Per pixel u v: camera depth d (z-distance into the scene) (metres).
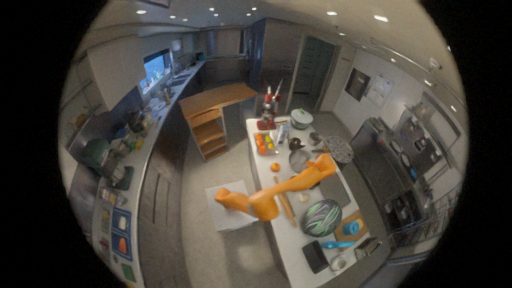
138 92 1.206
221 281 0.660
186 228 1.112
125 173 0.560
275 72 2.230
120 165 0.544
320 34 1.711
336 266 0.383
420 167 0.866
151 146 0.939
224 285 0.619
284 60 2.070
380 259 0.607
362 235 0.551
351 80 2.546
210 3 0.611
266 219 0.356
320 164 0.482
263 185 0.925
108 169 0.460
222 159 2.010
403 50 0.411
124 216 0.381
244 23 2.342
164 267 0.385
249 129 1.359
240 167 1.945
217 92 1.652
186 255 0.824
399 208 0.965
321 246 0.566
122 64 0.548
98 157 0.293
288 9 0.817
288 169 1.050
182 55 2.800
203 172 1.785
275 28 1.573
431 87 0.453
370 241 0.481
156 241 0.526
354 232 0.526
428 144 0.731
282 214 0.766
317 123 3.003
